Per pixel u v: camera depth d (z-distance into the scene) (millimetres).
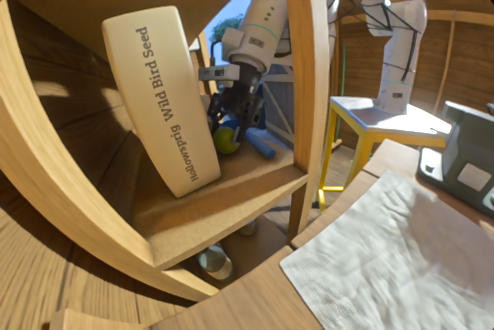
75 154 155
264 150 285
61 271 66
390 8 232
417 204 135
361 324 67
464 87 444
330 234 144
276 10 214
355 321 70
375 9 256
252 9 216
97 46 203
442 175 140
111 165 272
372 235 127
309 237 148
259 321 89
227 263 359
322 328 75
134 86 130
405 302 64
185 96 168
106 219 101
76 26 107
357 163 412
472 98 415
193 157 212
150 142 168
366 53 1061
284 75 1450
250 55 236
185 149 200
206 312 99
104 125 293
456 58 408
